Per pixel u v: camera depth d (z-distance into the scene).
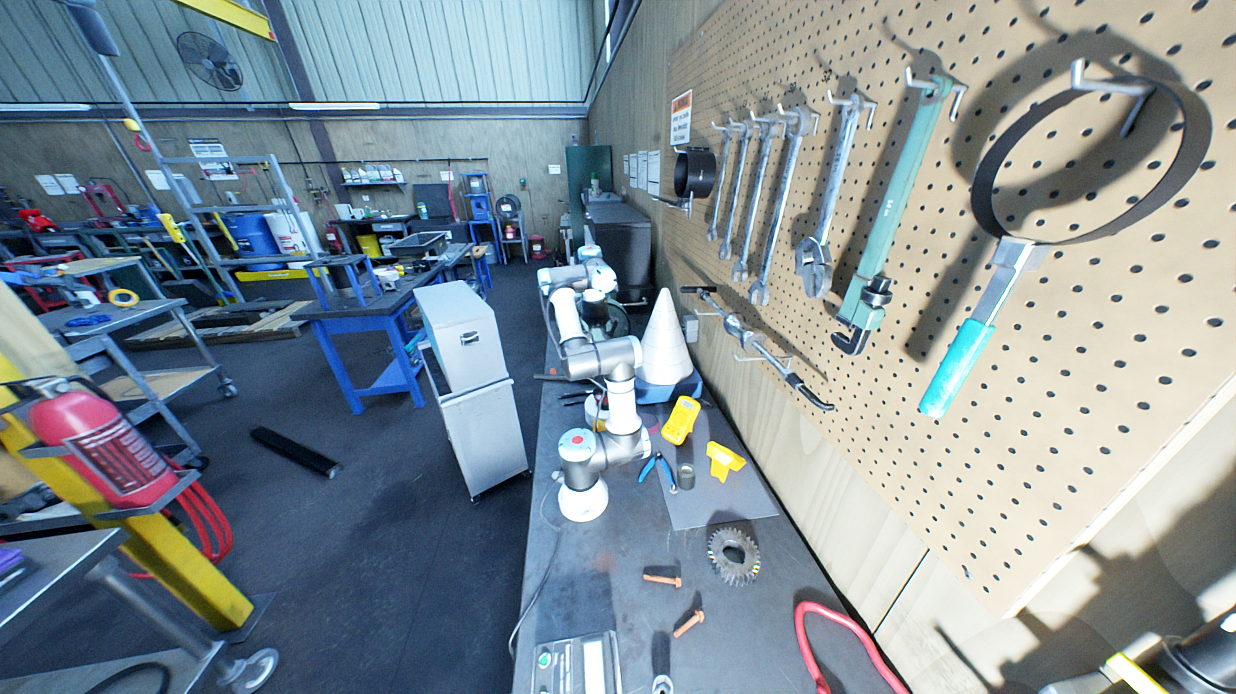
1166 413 0.274
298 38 5.266
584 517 0.836
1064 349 0.328
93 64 5.057
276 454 2.286
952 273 0.420
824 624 0.646
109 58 5.061
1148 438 0.284
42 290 5.611
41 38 4.869
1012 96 0.349
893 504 0.533
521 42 5.695
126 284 4.292
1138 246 0.280
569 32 5.732
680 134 1.342
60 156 5.306
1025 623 0.400
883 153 0.496
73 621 1.456
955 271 0.416
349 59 5.463
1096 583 0.339
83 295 3.576
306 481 2.083
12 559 0.774
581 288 0.825
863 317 0.491
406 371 2.550
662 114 1.644
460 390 1.602
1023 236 0.351
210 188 5.771
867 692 0.563
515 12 5.516
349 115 5.622
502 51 5.709
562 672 0.546
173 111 5.415
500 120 5.970
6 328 0.953
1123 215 0.252
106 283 4.023
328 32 5.288
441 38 5.523
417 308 3.836
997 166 0.341
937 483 0.461
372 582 1.567
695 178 0.995
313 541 1.746
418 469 2.146
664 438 1.084
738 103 0.886
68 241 5.330
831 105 0.583
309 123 5.566
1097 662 0.343
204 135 5.456
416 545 1.716
